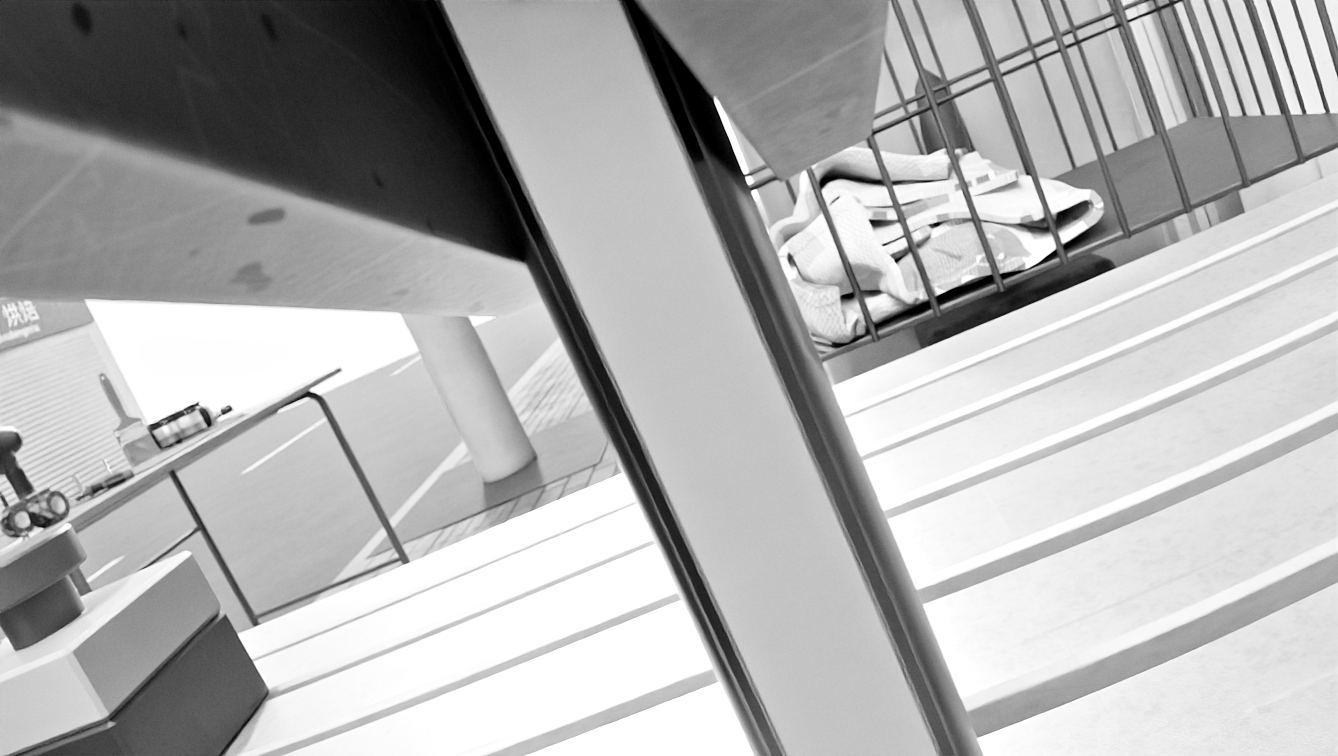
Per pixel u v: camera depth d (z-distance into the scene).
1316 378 0.195
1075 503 0.195
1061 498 0.199
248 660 0.294
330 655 0.310
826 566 0.057
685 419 0.055
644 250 0.053
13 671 0.227
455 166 0.053
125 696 0.237
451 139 0.054
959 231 0.467
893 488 0.241
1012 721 0.151
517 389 6.142
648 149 0.052
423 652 0.276
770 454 0.055
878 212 0.493
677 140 0.052
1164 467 0.192
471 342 3.798
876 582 0.057
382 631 0.310
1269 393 0.200
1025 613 0.166
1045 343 0.296
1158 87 1.902
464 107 0.052
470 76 0.051
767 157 0.055
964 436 0.254
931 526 0.213
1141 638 0.147
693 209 0.052
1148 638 0.147
